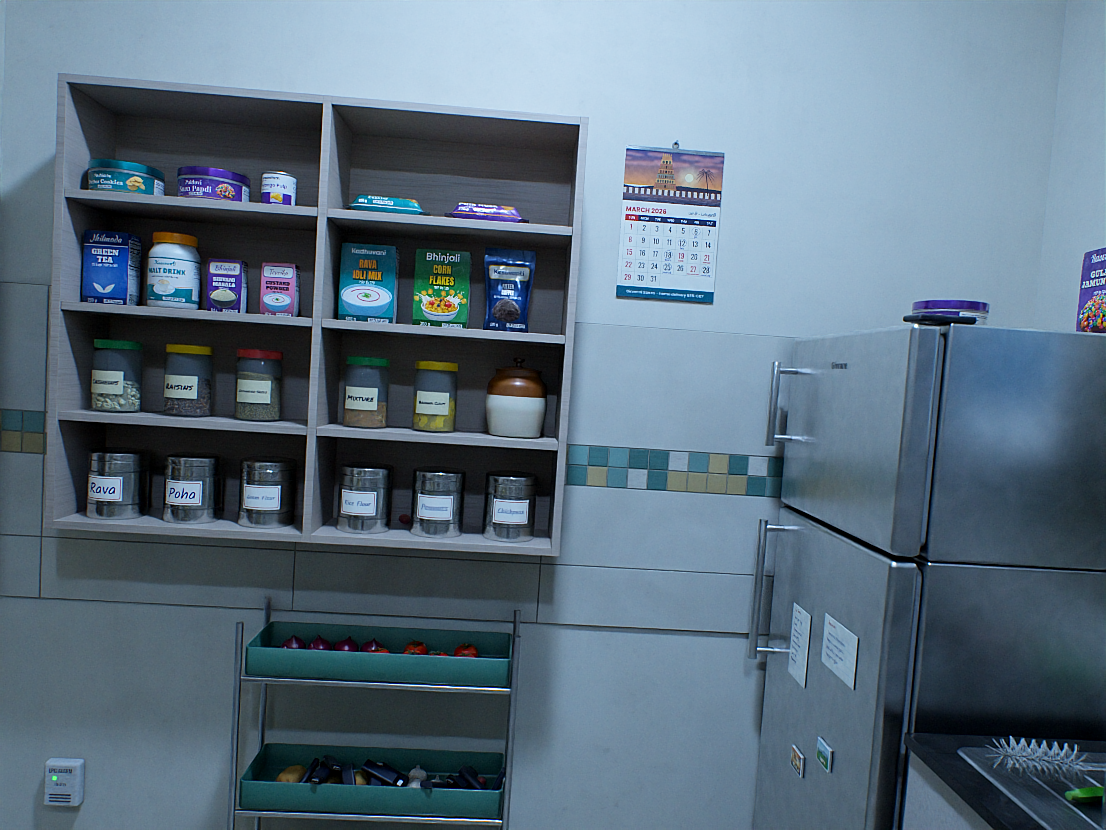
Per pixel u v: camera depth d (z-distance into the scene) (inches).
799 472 70.37
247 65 71.96
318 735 76.08
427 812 68.01
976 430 52.22
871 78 74.72
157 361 72.51
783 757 69.84
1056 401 52.36
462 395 74.02
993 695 53.41
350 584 75.01
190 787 75.80
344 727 76.15
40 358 72.38
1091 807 43.36
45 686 74.55
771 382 72.51
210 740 75.61
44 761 74.98
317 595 74.93
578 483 75.45
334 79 72.39
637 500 75.83
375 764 70.66
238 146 71.67
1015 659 53.33
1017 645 53.27
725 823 78.58
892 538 52.72
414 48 72.56
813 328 75.93
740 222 74.97
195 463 66.87
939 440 52.27
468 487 74.58
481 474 74.56
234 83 72.00
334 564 74.82
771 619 75.23
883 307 76.12
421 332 65.78
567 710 77.10
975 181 75.79
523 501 68.50
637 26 73.39
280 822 76.43
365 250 67.79
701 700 77.68
